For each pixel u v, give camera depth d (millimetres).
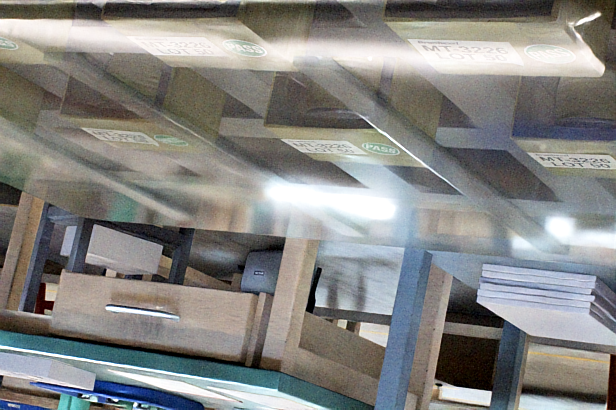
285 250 2180
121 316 2283
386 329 6855
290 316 2143
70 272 2360
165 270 5369
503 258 2116
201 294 2221
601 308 2135
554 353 6506
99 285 2322
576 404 8368
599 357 6346
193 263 6053
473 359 5802
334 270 5512
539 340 5147
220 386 2212
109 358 2243
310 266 2181
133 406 2869
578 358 6505
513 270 2161
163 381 2331
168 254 5576
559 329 2278
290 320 2142
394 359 2140
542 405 8802
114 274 5100
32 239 3145
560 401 8384
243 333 2164
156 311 2208
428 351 2580
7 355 2454
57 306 2351
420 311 2171
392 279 5447
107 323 2292
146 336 2249
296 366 2180
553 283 2129
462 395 9188
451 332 5322
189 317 2220
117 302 2295
